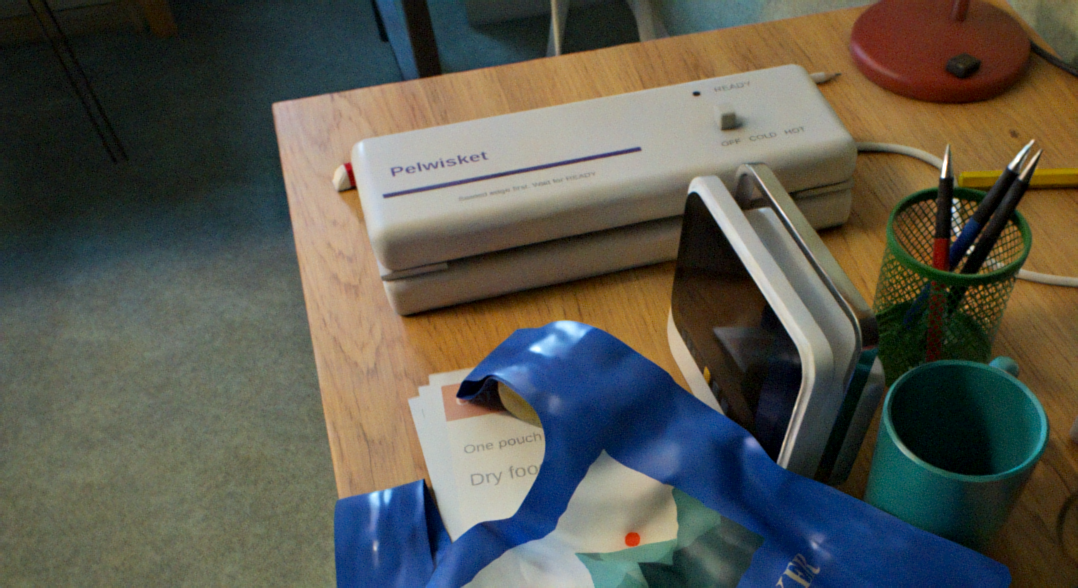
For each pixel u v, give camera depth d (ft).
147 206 6.127
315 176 2.445
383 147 2.142
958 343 2.127
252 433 5.133
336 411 2.026
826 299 1.741
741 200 1.858
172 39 7.151
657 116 2.209
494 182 2.078
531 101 2.623
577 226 2.109
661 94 2.255
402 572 1.782
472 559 1.658
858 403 1.682
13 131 6.540
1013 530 1.872
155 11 6.999
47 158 6.385
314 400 5.259
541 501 1.797
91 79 6.872
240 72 6.927
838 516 1.723
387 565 1.786
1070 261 2.288
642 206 2.118
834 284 1.599
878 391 1.674
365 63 6.996
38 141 6.482
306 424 5.168
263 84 6.849
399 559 1.792
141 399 5.257
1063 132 2.560
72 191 6.203
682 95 2.254
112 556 4.713
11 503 4.880
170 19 7.068
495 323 2.168
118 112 6.662
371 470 1.943
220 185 6.243
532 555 1.706
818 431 1.687
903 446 1.571
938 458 1.876
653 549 1.763
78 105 6.703
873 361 1.601
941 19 2.706
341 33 7.206
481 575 1.648
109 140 6.492
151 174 6.300
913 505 1.635
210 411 5.214
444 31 7.227
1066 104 2.627
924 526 1.662
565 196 2.063
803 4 4.655
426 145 2.147
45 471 4.990
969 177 2.394
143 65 6.968
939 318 1.978
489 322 2.169
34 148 6.441
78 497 4.902
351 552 1.791
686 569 1.741
